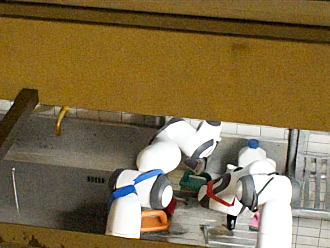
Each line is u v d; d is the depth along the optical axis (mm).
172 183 3636
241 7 1438
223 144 3615
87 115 3688
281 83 1540
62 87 1628
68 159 3784
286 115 1573
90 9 1485
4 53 1611
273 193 2776
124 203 2696
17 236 1279
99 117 3682
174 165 2877
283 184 2798
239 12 1444
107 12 1477
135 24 1479
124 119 3665
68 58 1592
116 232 2699
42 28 1569
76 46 1576
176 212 3464
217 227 3377
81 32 1559
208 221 3415
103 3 1480
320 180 3407
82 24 1552
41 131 3748
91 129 3696
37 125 3735
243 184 2779
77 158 3790
